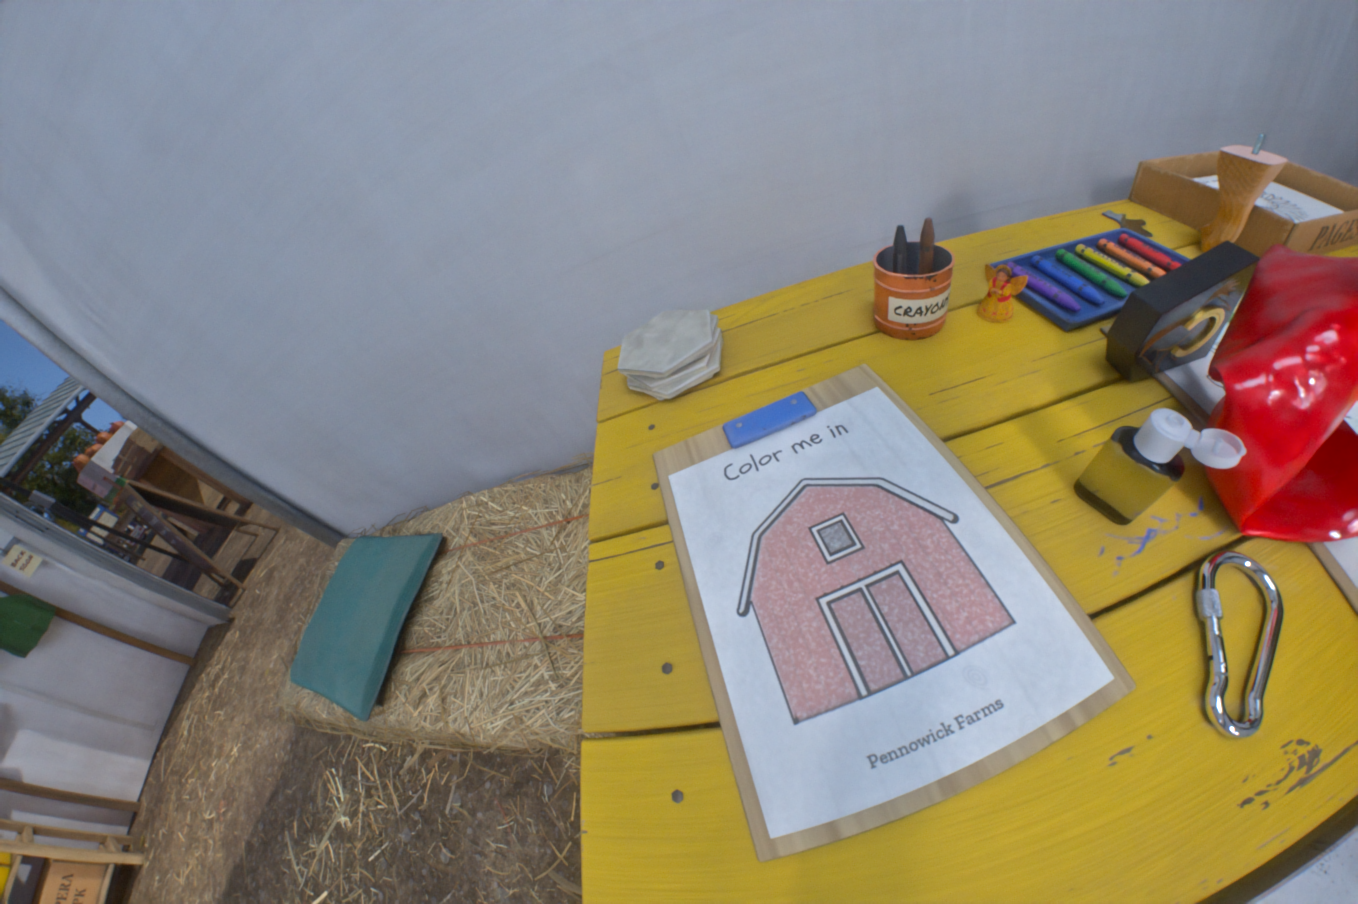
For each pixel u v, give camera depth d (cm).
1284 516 11.2
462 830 56.7
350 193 36.0
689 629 23.4
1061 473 20.4
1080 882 8.4
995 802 12.1
